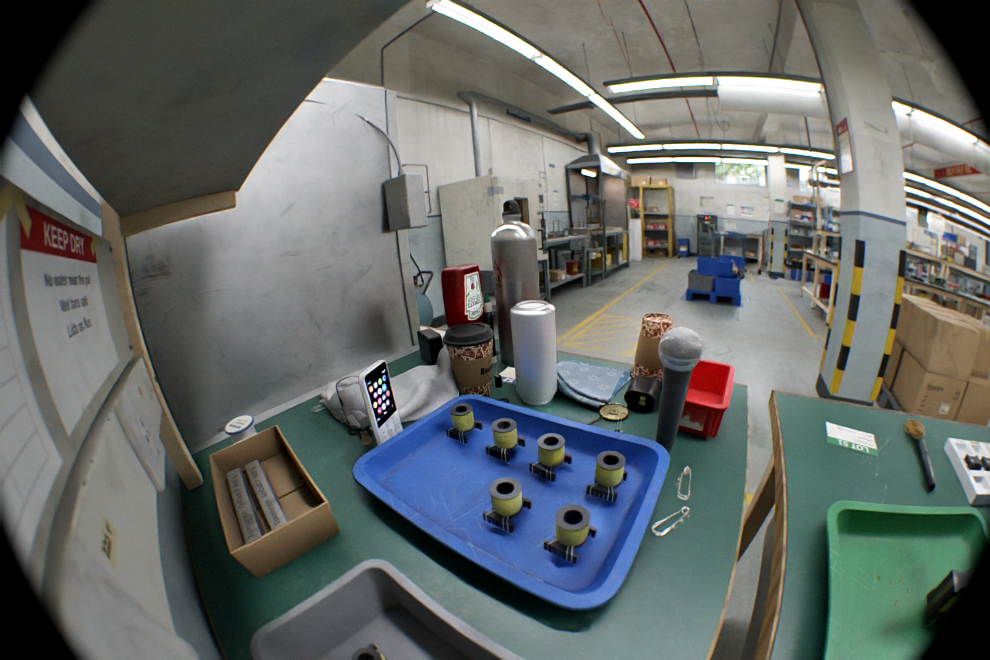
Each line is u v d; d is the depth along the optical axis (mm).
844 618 83
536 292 623
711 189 7291
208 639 119
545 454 341
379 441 402
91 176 86
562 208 5382
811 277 4725
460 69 3073
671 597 187
